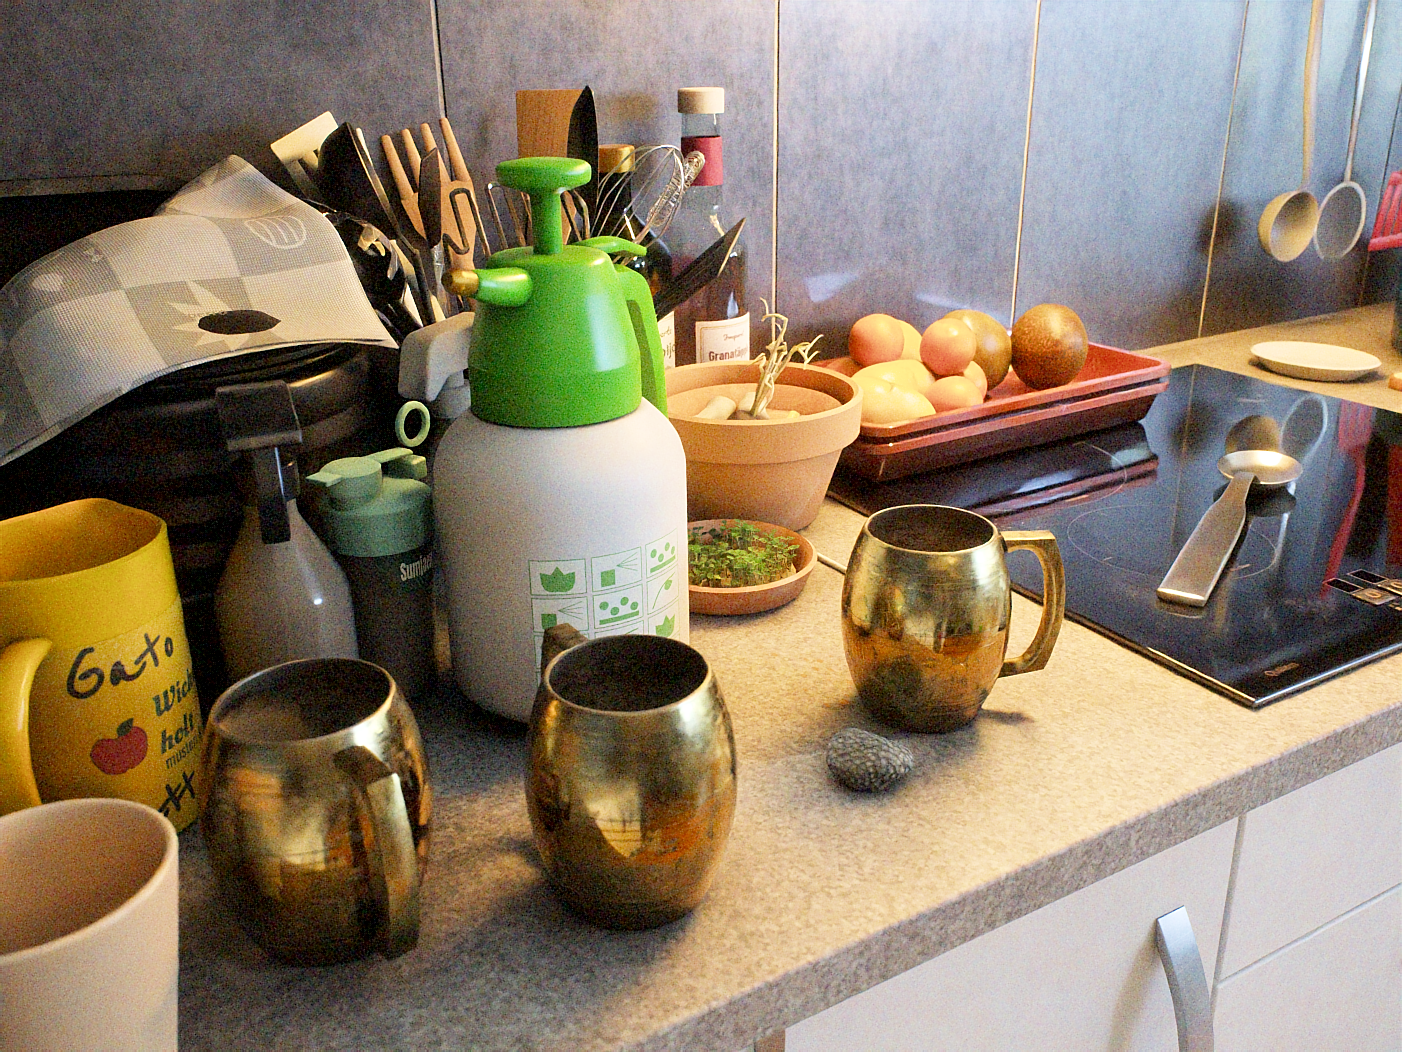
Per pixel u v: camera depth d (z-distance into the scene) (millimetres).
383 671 514
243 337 668
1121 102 1292
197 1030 476
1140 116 1313
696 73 1035
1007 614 647
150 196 849
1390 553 870
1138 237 1368
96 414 629
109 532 603
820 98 1105
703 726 495
